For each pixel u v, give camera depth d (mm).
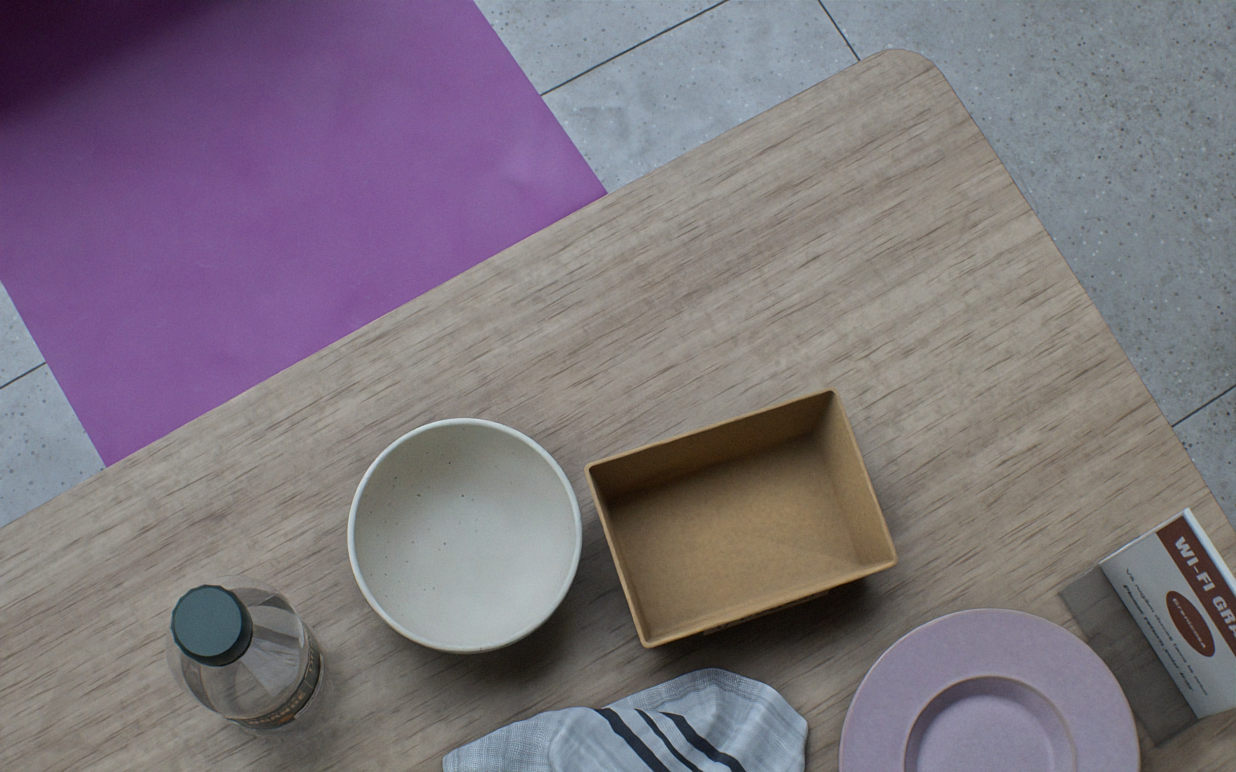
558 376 1046
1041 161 1892
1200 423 1827
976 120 1900
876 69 1102
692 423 1042
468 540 1014
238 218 1370
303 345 1347
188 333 1343
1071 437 1049
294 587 1010
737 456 1035
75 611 1001
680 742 983
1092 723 987
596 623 1012
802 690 1007
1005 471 1042
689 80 1898
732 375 1050
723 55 1906
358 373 1042
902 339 1060
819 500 1031
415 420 1036
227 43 1407
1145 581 974
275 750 987
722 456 1032
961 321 1064
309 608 1007
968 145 1092
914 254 1073
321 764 986
